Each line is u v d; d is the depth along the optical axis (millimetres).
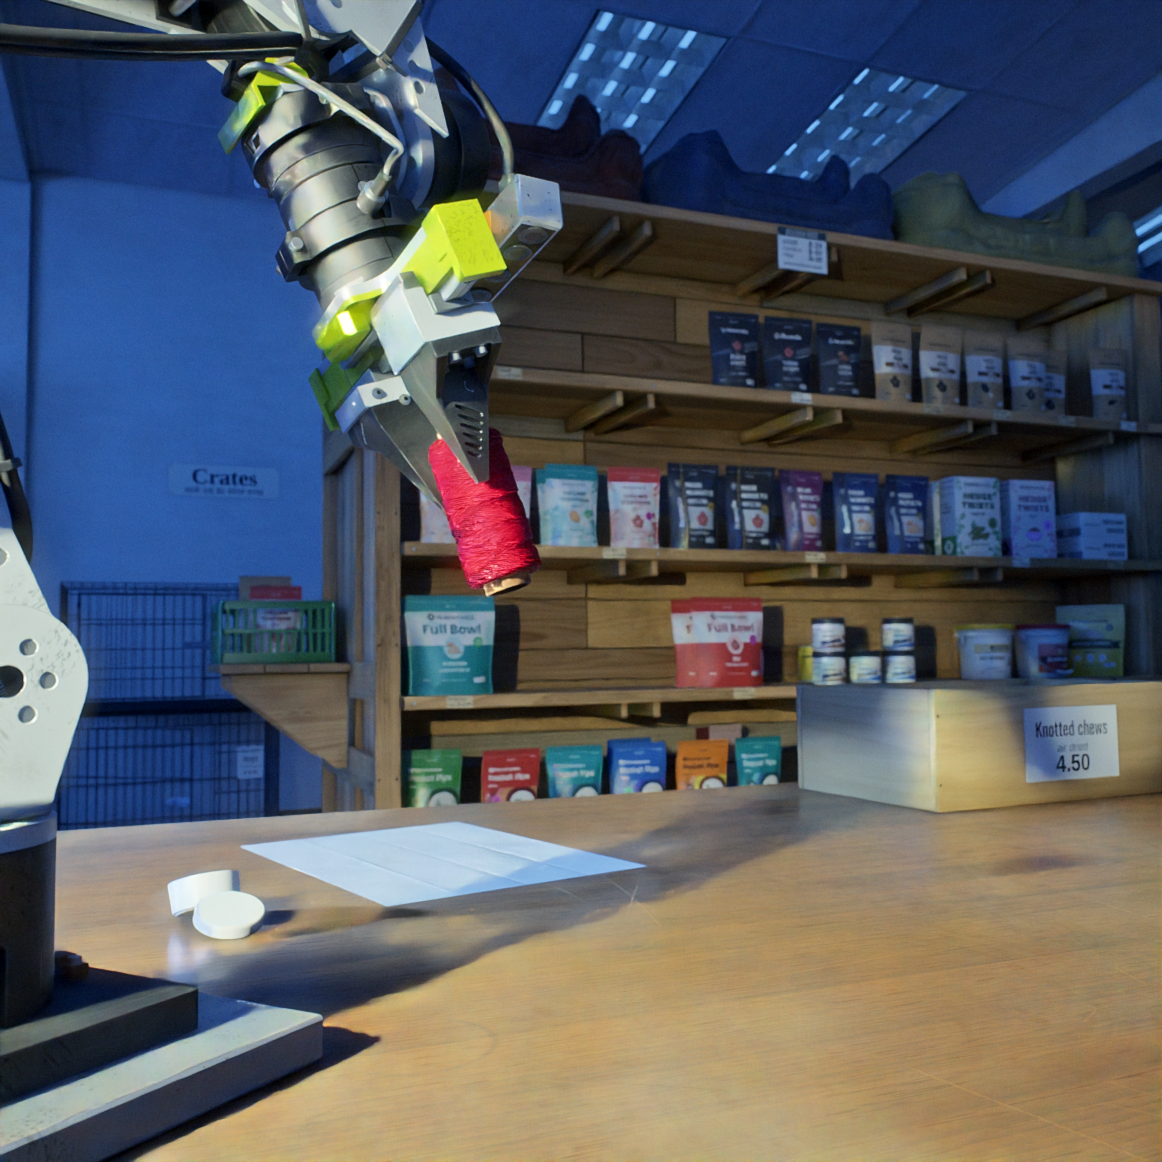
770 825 1029
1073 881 761
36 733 408
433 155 560
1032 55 4737
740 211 3016
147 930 663
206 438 5290
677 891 749
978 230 3342
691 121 5049
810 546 3076
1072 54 4748
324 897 747
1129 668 3590
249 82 531
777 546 3159
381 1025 484
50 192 5108
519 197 546
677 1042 457
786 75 4765
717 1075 421
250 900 665
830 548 3518
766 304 3492
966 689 1117
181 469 5234
